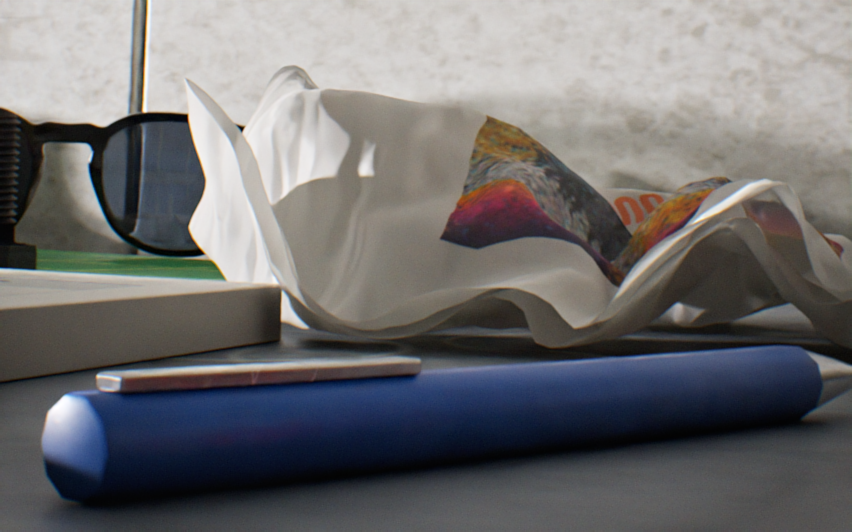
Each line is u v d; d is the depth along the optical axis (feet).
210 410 0.621
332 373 0.670
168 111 2.328
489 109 2.370
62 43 2.600
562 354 1.233
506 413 0.720
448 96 2.391
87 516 0.577
